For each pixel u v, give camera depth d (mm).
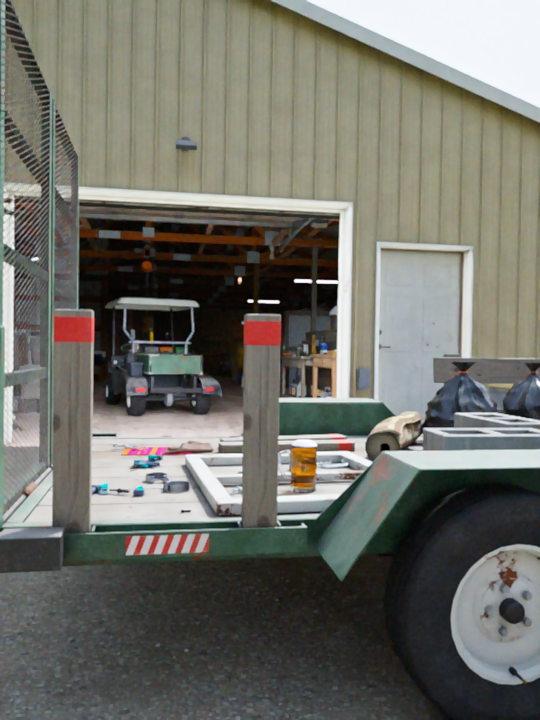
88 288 18310
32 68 1961
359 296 6641
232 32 6368
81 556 1532
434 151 6748
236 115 6390
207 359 26027
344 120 6579
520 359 3543
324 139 6544
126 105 6207
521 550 1585
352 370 6643
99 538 1538
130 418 8590
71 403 1530
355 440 3189
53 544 1441
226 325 26133
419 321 6924
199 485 2032
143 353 9509
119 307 10702
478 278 6861
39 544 1436
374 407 3381
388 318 6860
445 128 6767
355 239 6622
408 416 3015
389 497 1487
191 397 9228
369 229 6646
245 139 6410
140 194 6240
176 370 8743
